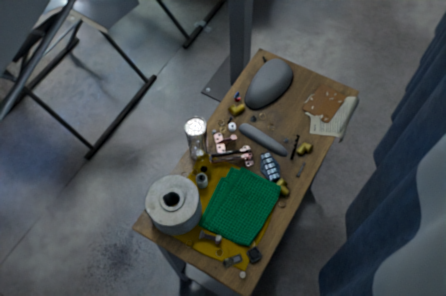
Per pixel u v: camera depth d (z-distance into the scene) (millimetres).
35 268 1789
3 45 243
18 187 1965
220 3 2478
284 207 1088
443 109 913
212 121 1213
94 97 2203
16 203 1928
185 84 2238
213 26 2432
